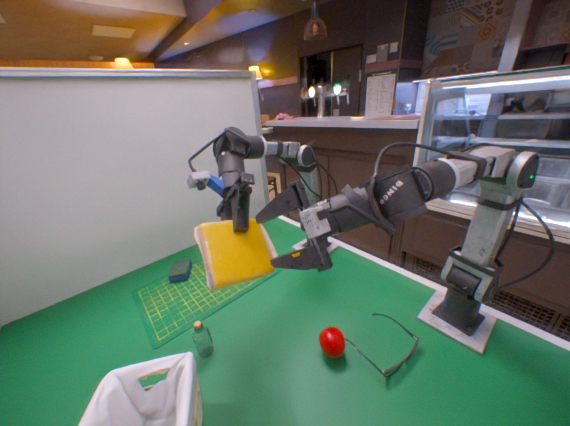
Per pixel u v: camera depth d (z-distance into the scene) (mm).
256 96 1044
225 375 532
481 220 490
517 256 1174
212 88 928
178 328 655
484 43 2867
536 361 505
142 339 635
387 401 462
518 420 420
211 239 404
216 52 4779
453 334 566
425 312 628
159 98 822
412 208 304
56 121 674
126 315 717
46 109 655
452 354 533
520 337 556
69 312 747
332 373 517
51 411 494
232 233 430
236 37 4365
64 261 775
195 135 935
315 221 293
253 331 630
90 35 4236
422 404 453
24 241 700
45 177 691
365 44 3198
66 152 706
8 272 696
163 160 885
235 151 498
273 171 5095
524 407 436
